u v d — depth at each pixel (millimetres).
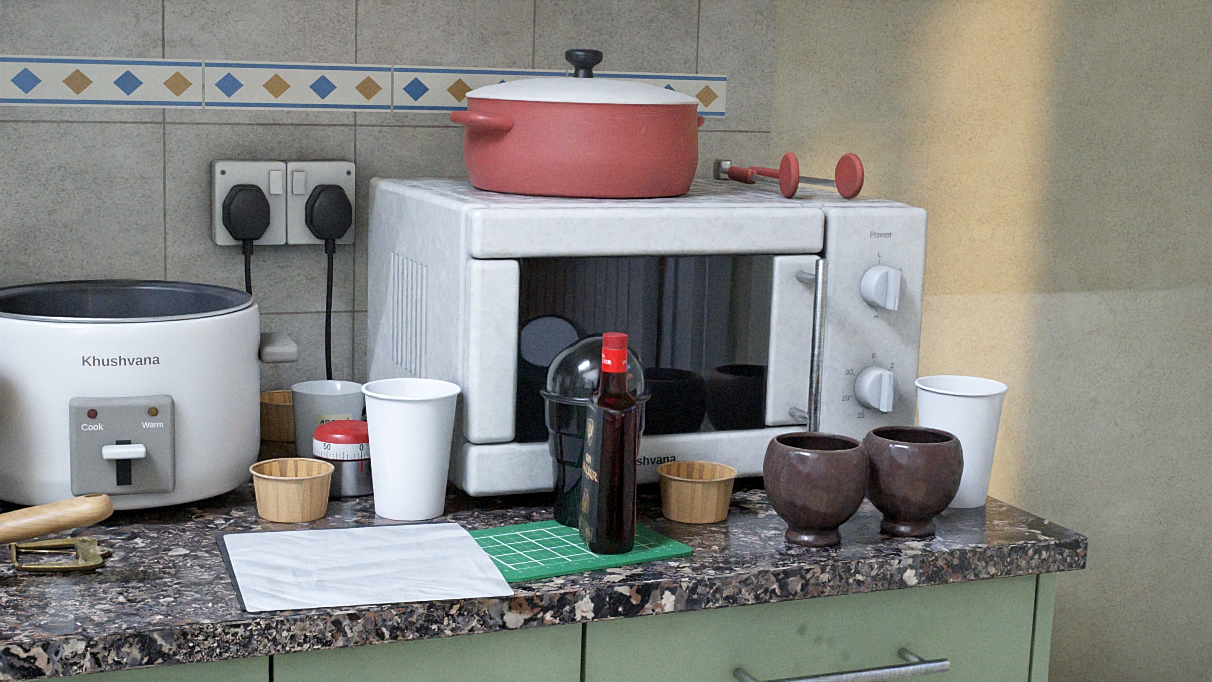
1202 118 2233
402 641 1234
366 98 1785
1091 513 2273
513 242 1444
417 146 1816
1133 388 2265
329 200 1732
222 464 1444
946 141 2084
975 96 2090
